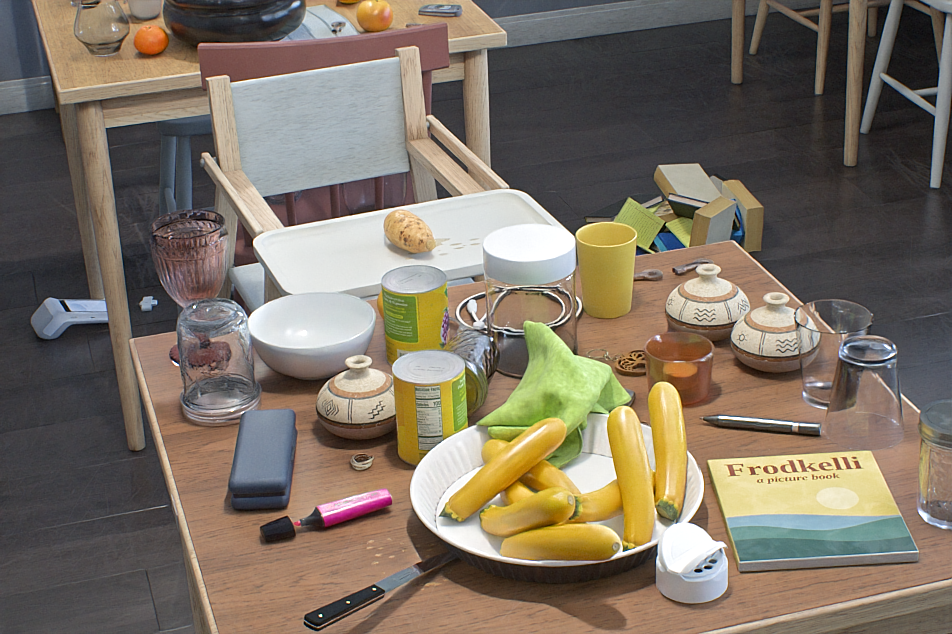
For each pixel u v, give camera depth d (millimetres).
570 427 1876
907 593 1675
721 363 2092
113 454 3452
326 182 2850
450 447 1886
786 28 5658
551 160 4731
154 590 3036
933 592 1683
